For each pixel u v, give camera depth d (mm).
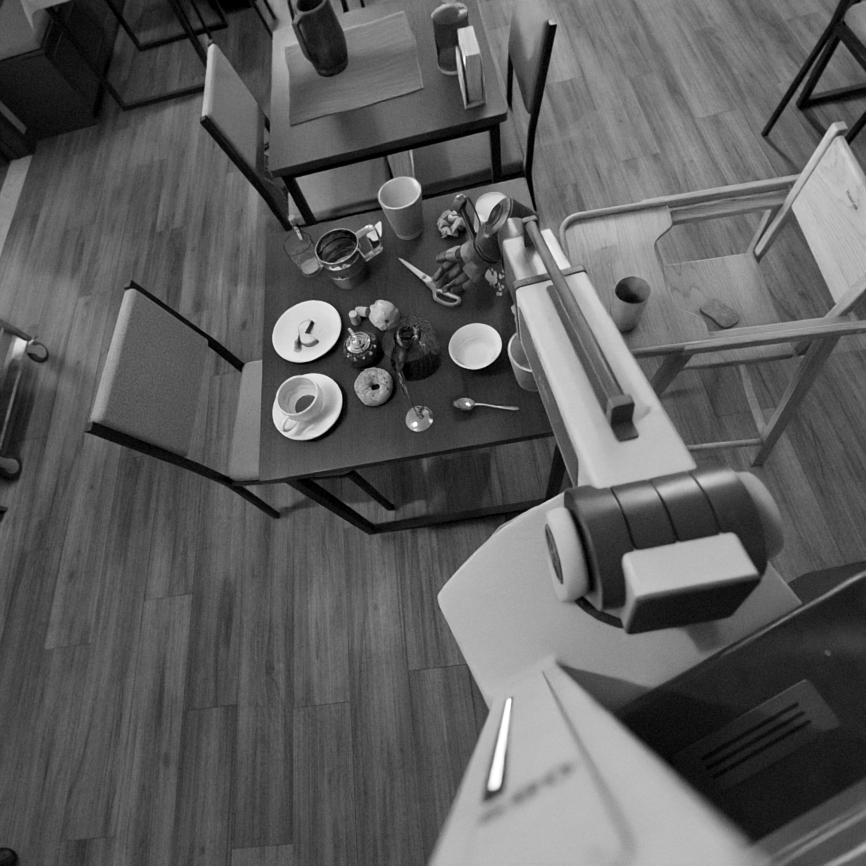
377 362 1072
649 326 1016
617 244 1109
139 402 1117
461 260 925
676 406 1688
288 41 1622
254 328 2150
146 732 1576
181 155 2725
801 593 549
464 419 984
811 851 237
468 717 1436
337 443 1013
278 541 1749
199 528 1823
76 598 1800
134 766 1543
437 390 1020
